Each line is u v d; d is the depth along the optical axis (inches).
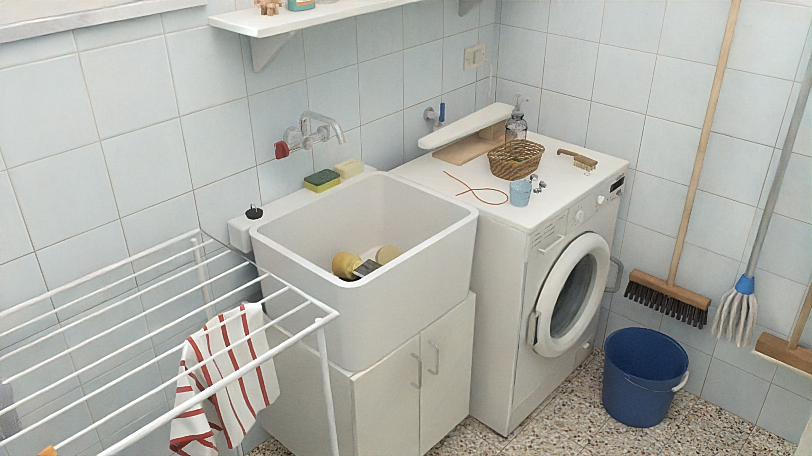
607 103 87.81
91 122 56.79
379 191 81.90
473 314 79.56
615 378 88.17
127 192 61.58
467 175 83.01
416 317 70.02
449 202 74.62
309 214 74.83
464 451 87.25
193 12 60.31
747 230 81.28
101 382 66.54
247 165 70.95
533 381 88.80
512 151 86.34
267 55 64.64
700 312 88.19
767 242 80.13
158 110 61.07
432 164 85.91
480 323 83.14
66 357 62.66
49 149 54.93
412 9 81.60
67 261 59.48
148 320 68.25
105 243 61.67
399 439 76.59
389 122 85.64
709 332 90.25
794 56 70.54
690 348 93.29
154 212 64.44
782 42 70.82
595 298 91.42
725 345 89.31
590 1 84.01
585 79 88.69
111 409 68.57
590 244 82.47
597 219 85.99
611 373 88.71
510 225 73.44
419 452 81.66
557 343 86.70
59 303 60.27
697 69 78.09
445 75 90.93
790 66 71.17
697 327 91.25
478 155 87.68
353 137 81.62
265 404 59.78
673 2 77.06
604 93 87.56
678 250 86.09
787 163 72.96
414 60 85.12
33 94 52.52
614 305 99.61
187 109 63.28
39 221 56.35
